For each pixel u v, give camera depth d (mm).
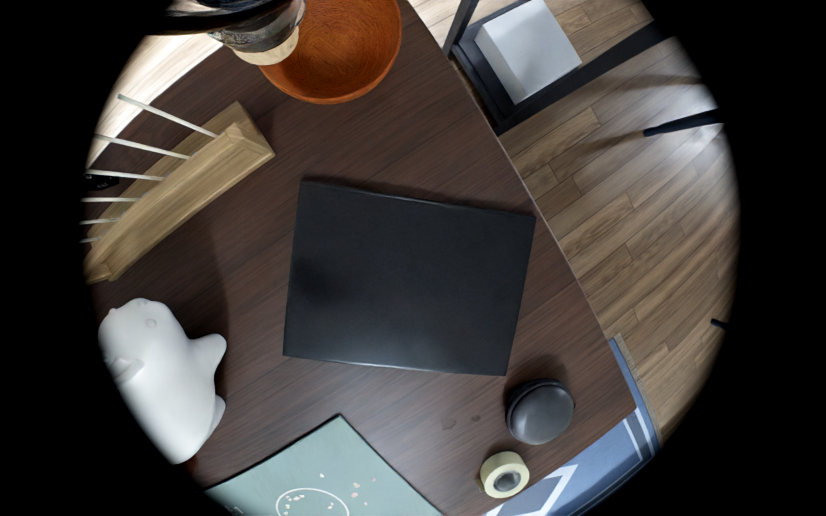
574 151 1246
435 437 305
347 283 270
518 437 285
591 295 1317
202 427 211
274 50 53
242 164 250
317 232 263
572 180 1256
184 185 207
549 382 289
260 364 279
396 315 277
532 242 295
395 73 267
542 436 282
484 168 283
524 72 944
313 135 265
